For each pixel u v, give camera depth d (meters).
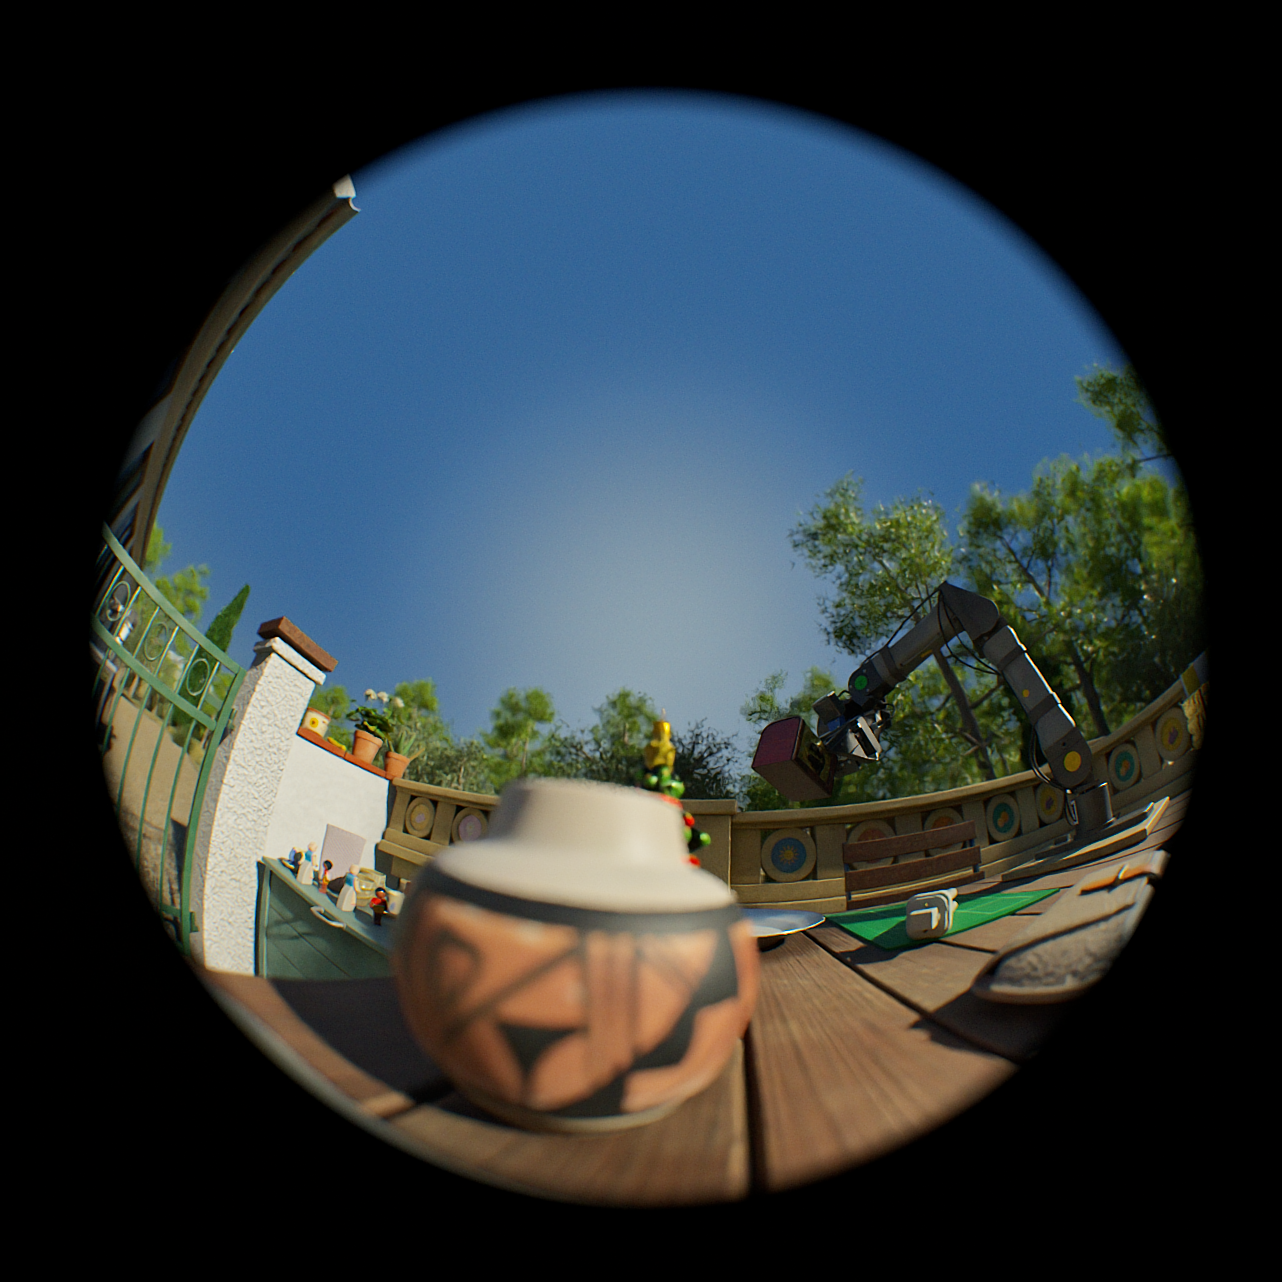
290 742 0.796
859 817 0.899
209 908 0.308
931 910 0.156
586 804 0.072
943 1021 0.056
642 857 0.068
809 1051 0.067
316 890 0.555
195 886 0.324
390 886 1.086
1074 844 0.198
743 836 0.960
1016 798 0.768
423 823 1.142
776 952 0.217
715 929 0.054
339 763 0.995
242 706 0.665
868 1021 0.078
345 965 0.412
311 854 0.610
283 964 0.381
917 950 0.147
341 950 0.433
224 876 0.414
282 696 0.787
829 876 0.837
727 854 0.885
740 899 0.849
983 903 0.195
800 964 0.177
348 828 0.970
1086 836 0.185
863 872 0.732
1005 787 0.789
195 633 0.492
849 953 0.182
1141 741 0.398
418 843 1.081
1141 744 0.396
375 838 1.084
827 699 0.556
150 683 0.323
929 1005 0.072
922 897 0.179
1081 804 0.211
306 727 0.918
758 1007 0.115
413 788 1.182
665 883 0.061
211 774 0.544
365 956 0.431
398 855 1.038
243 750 0.613
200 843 0.408
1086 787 0.211
